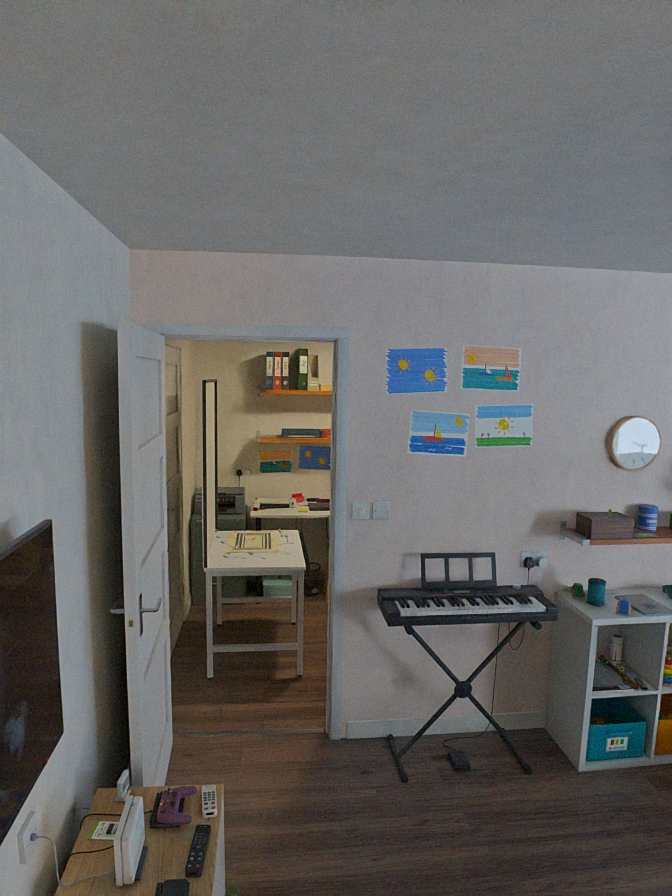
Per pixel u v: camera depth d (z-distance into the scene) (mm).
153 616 2498
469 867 2236
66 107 1219
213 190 1796
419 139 1375
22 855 1454
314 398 5299
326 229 2268
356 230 2275
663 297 2977
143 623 2254
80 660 1991
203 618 4561
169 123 1304
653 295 2970
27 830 1473
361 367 2856
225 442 5261
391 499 2949
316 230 2286
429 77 1080
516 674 3137
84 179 1694
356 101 1187
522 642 3119
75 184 1739
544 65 1022
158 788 1934
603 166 1509
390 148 1436
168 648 2860
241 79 1101
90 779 2080
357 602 2993
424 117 1255
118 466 2518
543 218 2031
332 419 2915
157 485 2629
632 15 862
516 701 3157
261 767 2821
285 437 5049
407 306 2844
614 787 2693
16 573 1230
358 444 2898
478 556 2961
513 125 1280
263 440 5007
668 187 1650
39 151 1470
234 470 5298
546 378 2961
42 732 1361
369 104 1199
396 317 2845
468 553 2958
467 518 3003
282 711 3310
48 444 1703
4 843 1373
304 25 921
